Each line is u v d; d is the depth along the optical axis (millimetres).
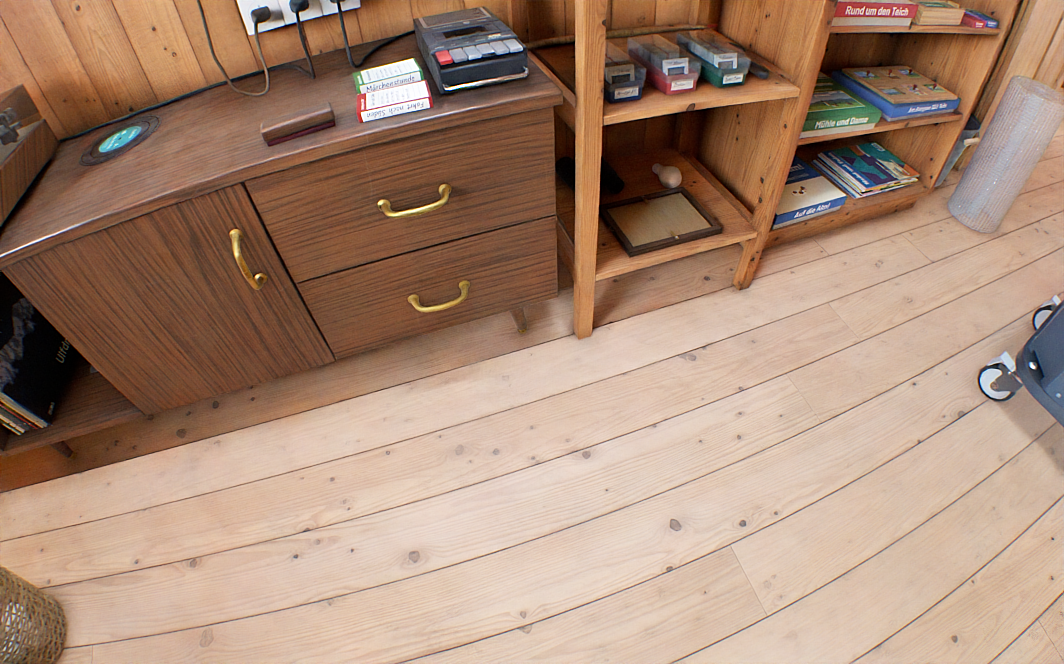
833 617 738
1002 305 1176
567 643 758
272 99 784
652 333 1189
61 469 983
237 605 800
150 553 859
